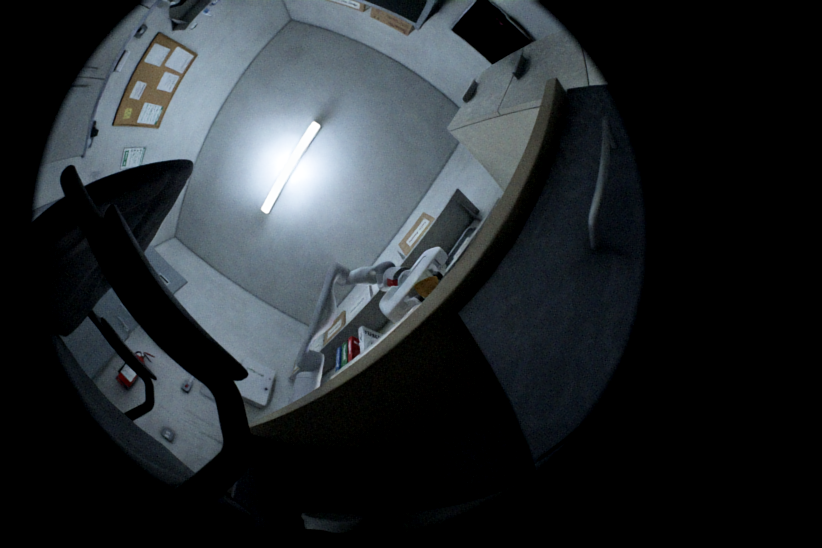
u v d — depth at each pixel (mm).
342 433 380
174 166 325
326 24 1328
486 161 629
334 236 2323
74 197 59
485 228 189
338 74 1694
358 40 1485
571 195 90
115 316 783
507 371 90
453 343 222
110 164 721
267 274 2530
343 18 1130
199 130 1734
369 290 1515
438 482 190
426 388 267
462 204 1112
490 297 156
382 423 339
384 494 247
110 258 102
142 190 226
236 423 124
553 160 120
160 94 843
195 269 2272
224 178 2121
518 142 363
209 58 1029
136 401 471
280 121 1900
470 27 546
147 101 757
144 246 413
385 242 2327
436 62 1231
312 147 1999
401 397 277
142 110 767
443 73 1335
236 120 1880
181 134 1483
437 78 1483
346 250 2376
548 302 88
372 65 1633
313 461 487
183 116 1332
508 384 80
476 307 166
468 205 1116
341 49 1562
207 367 153
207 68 1122
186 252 2373
